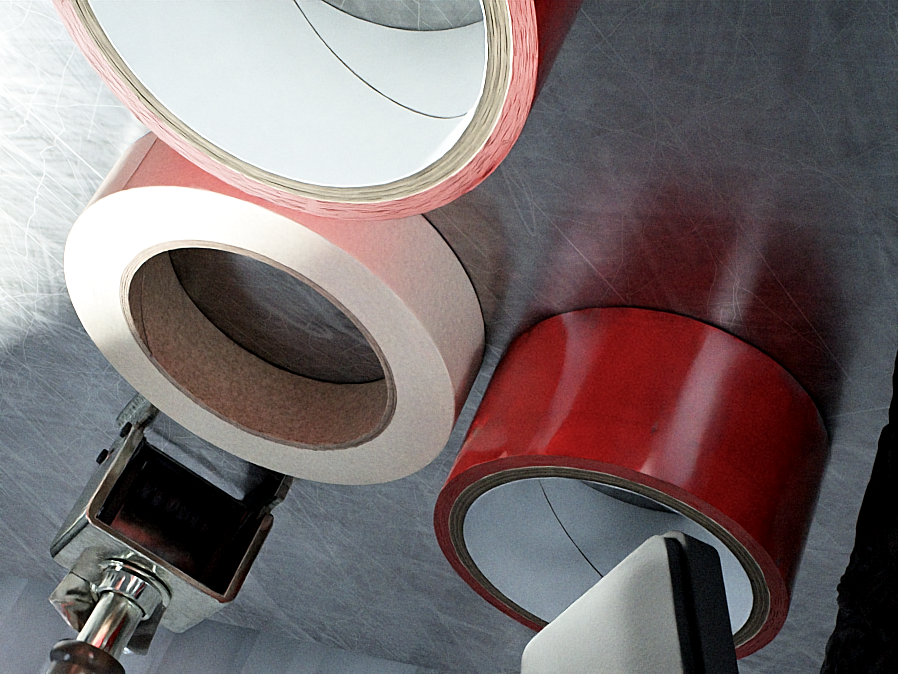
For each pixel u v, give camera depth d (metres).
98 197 0.320
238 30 0.260
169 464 0.432
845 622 0.245
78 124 0.333
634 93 0.263
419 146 0.243
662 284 0.305
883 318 0.289
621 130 0.272
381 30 0.271
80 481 0.511
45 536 0.571
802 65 0.244
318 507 0.458
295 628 0.556
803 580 0.386
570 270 0.312
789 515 0.306
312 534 0.477
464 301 0.327
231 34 0.258
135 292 0.351
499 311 0.334
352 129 0.256
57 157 0.347
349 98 0.261
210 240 0.314
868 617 0.234
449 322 0.321
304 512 0.465
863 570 0.246
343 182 0.247
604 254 0.304
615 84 0.263
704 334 0.308
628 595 0.152
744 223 0.281
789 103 0.252
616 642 0.150
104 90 0.319
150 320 0.365
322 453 0.378
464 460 0.319
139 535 0.417
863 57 0.238
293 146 0.254
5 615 0.657
